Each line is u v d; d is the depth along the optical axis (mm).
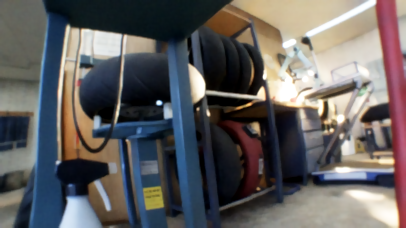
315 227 900
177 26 427
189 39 1728
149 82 696
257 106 1796
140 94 698
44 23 2420
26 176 3698
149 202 830
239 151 2216
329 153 2343
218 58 1339
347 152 3254
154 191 858
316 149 2162
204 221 396
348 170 1503
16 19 2324
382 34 172
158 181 883
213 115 2105
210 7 373
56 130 269
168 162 1639
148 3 334
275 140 1620
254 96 1684
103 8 317
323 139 2433
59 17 301
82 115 1343
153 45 1853
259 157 1340
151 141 909
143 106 862
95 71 696
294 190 1733
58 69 287
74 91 351
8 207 2072
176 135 433
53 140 263
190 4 357
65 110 1264
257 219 1246
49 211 239
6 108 3750
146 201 823
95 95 691
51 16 293
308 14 3038
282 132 2239
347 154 3250
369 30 3604
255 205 1610
